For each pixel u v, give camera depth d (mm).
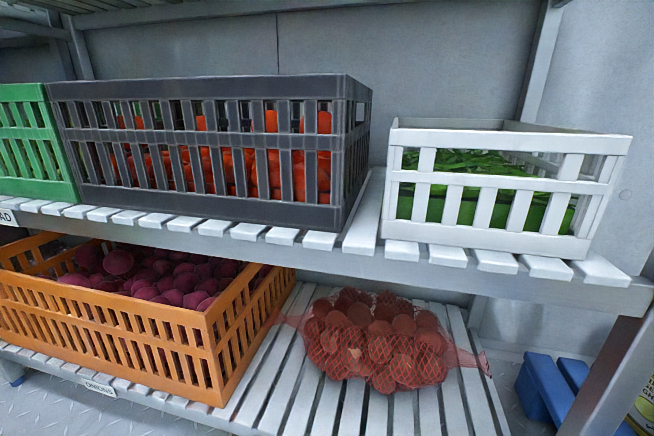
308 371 580
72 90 345
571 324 728
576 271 263
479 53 569
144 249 872
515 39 546
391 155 278
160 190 369
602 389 290
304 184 332
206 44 701
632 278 252
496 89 584
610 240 633
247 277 547
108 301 471
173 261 851
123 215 376
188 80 302
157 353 492
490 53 565
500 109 596
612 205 607
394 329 560
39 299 529
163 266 792
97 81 331
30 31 654
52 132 379
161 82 311
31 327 588
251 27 660
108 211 390
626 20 495
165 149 573
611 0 491
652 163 562
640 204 593
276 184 345
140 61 762
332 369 534
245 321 629
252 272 566
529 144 245
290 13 629
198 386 500
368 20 597
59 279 589
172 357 486
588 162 268
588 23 510
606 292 253
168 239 366
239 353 546
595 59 526
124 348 522
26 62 859
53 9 675
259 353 622
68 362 599
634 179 579
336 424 621
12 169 428
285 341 654
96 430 602
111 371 557
